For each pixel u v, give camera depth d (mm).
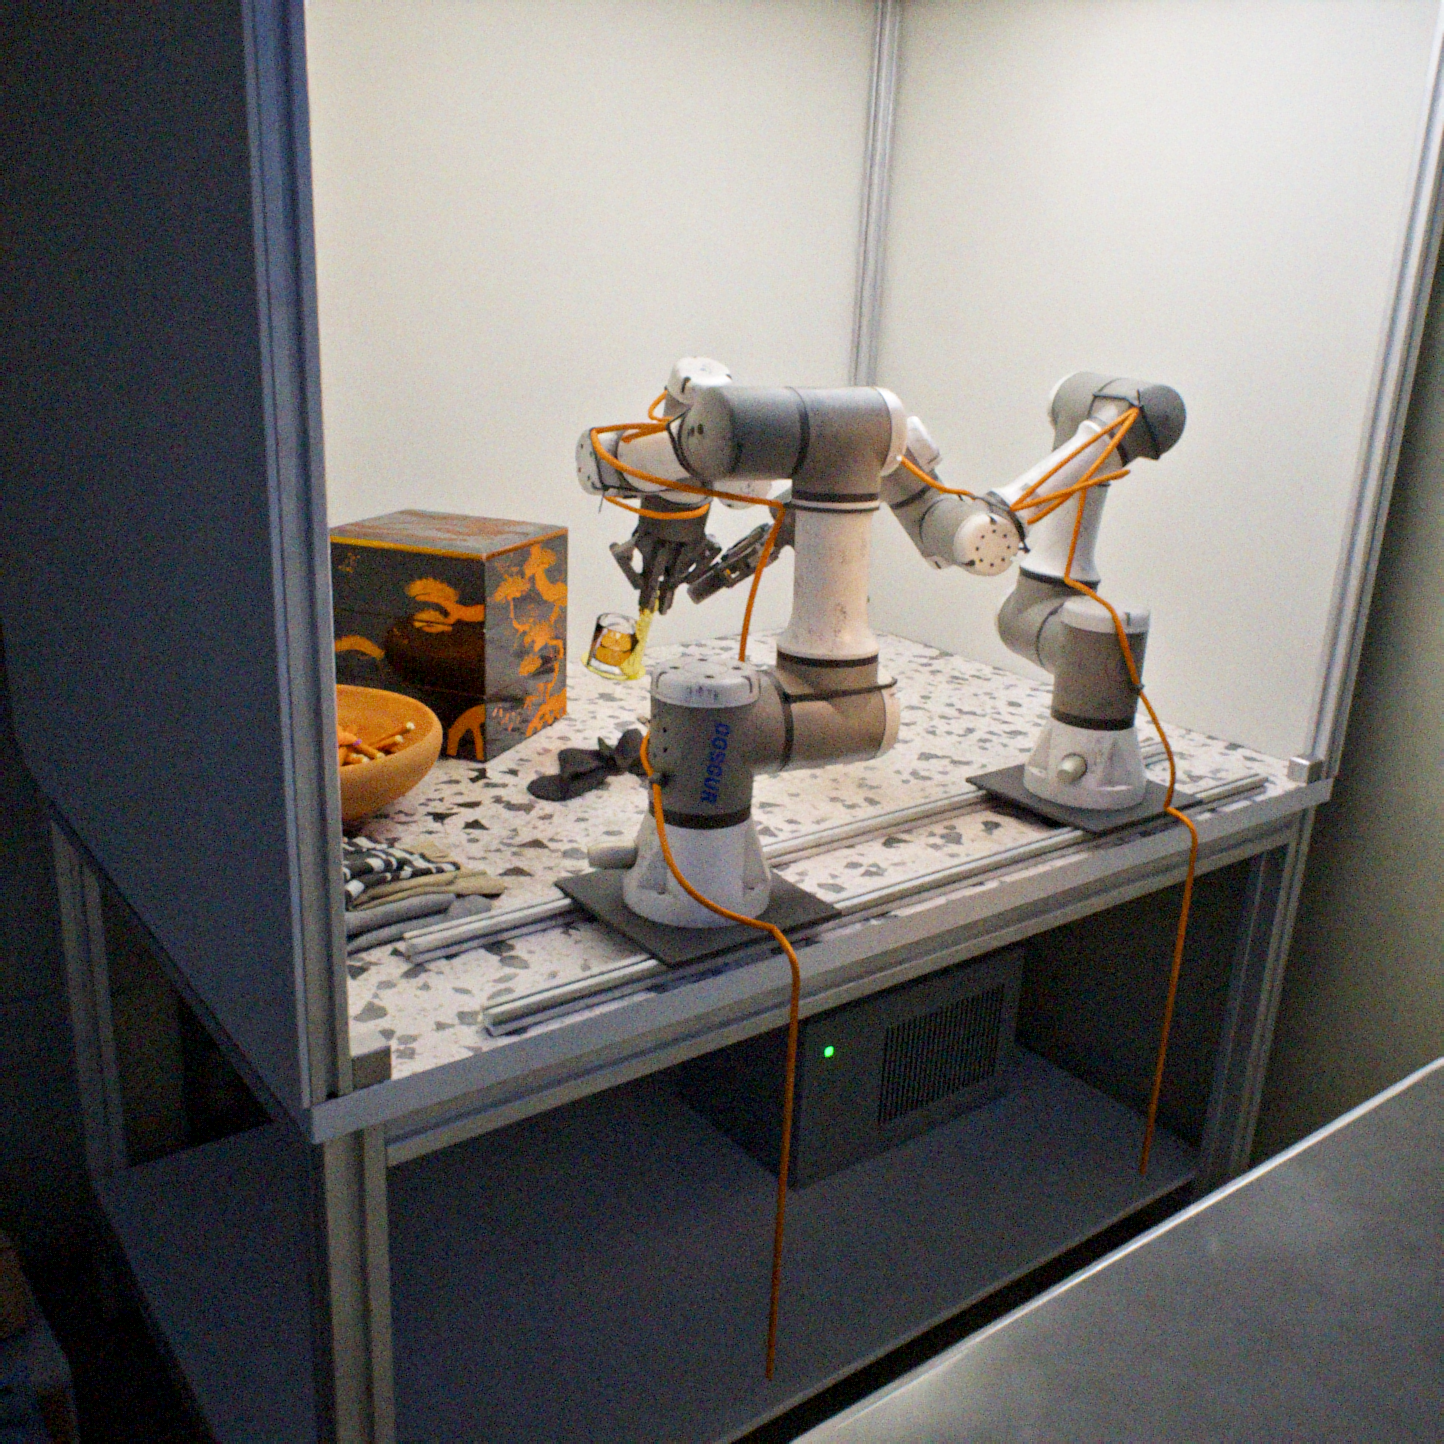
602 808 1464
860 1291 1600
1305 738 1658
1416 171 1458
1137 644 1425
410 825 1397
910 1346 1843
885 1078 1815
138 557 1045
